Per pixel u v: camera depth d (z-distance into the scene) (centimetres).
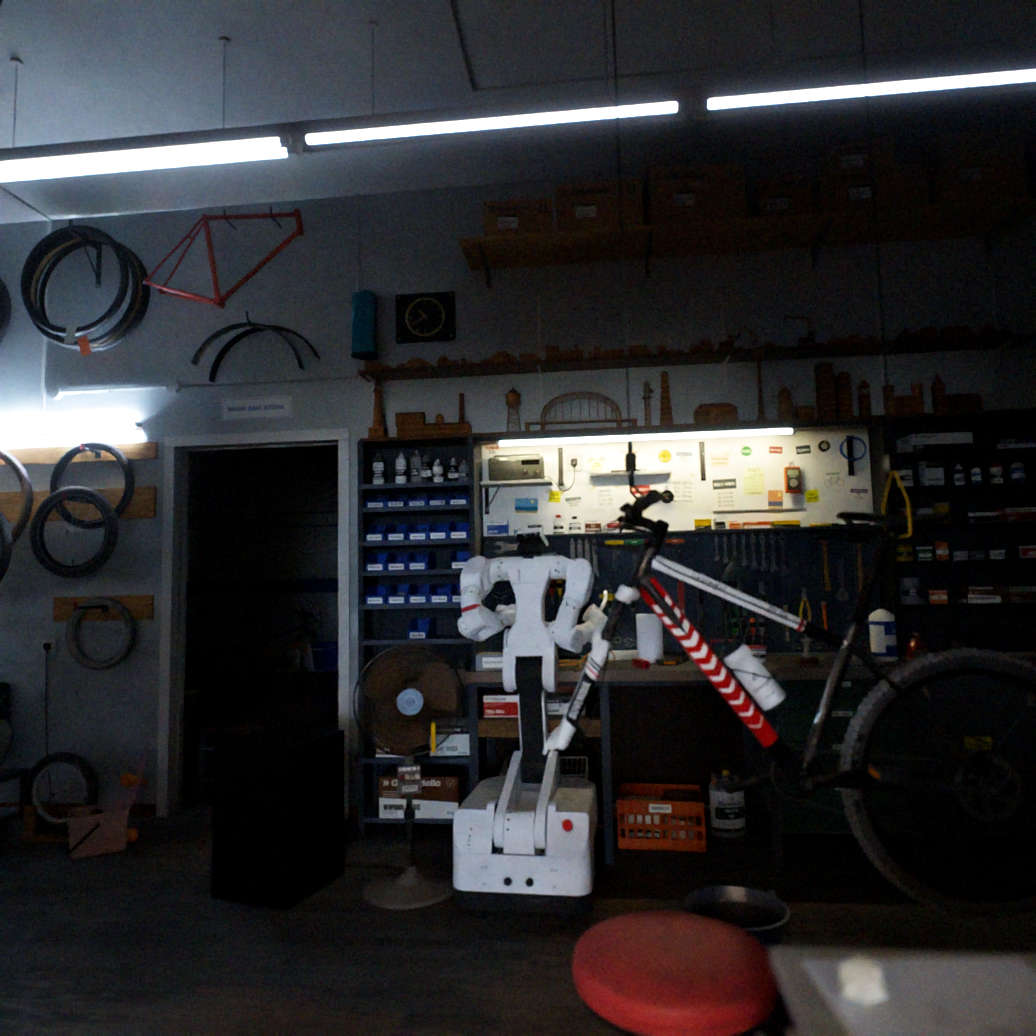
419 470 392.5
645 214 388.4
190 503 841.5
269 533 847.3
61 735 416.6
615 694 385.2
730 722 377.9
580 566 311.7
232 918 277.6
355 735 398.8
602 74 330.2
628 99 278.7
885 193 360.8
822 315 392.3
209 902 292.4
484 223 381.8
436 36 305.2
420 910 280.7
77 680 418.5
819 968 84.8
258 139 295.9
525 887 267.8
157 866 332.3
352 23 297.1
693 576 196.5
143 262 437.4
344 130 291.4
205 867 329.7
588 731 328.5
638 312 403.0
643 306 403.0
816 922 263.5
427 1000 219.4
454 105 349.2
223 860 295.4
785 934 255.1
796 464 385.7
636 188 374.1
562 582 391.3
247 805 293.3
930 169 367.2
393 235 422.2
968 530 374.1
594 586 389.3
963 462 377.3
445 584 394.6
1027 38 313.2
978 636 369.1
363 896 292.0
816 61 323.2
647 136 376.9
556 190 379.9
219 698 836.1
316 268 425.4
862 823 186.2
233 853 293.9
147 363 431.3
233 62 317.5
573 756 384.7
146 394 429.6
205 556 853.0
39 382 437.6
